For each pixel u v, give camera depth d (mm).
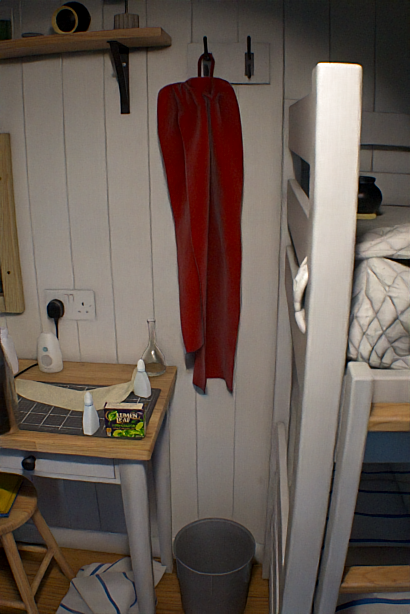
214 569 1640
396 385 599
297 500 655
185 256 1296
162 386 1390
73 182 1375
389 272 584
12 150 1361
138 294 1460
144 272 1438
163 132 1214
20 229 1432
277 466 1339
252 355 1487
